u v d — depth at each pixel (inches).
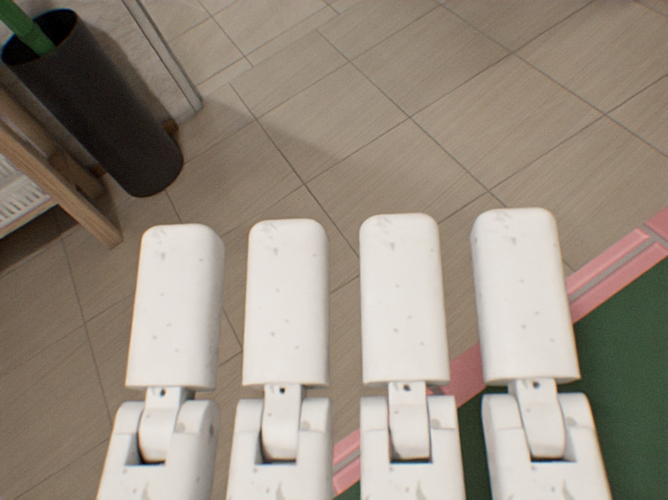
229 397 46.53
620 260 11.64
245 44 73.94
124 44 58.99
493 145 52.87
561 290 3.50
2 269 63.54
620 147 48.74
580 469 3.05
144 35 59.35
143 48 60.21
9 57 51.23
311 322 3.58
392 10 68.78
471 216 49.32
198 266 3.79
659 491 9.27
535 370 3.33
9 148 47.69
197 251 3.82
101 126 54.30
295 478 3.17
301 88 65.68
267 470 3.21
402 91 60.45
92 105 52.47
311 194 56.27
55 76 49.20
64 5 53.88
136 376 3.56
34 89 50.48
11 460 49.34
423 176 53.30
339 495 10.69
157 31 61.59
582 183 47.88
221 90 69.96
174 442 3.35
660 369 10.27
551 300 3.46
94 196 64.96
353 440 11.22
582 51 56.08
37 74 48.73
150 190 62.13
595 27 57.35
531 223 3.63
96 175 67.07
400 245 3.67
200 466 3.39
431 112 57.52
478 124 54.82
